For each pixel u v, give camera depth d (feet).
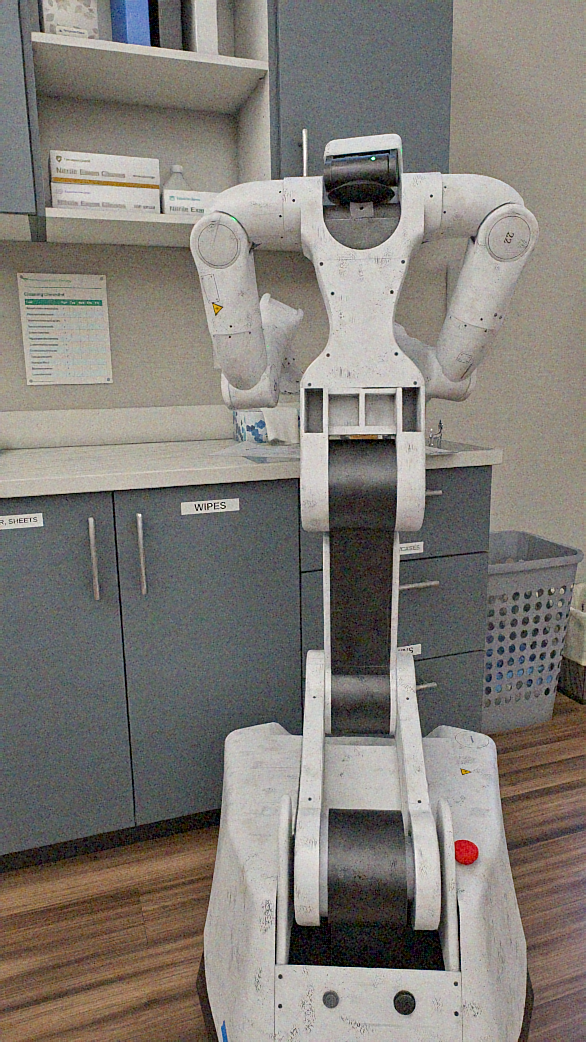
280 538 5.114
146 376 6.441
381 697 4.144
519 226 3.601
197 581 4.971
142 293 6.295
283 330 4.756
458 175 3.616
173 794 5.221
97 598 4.619
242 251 3.734
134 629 4.887
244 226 3.693
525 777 6.314
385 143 3.718
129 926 4.692
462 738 4.603
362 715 4.163
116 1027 3.970
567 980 4.225
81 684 4.839
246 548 5.043
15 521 4.499
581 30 7.195
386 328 3.641
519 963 3.652
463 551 5.649
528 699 7.131
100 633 4.815
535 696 7.341
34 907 4.872
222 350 3.984
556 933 4.575
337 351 3.667
